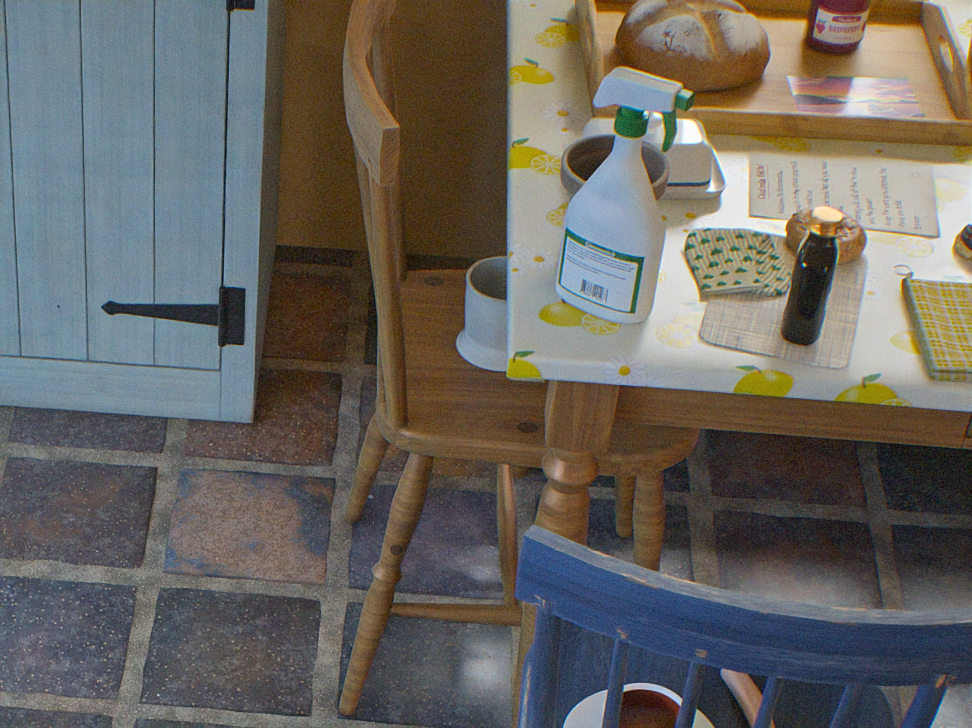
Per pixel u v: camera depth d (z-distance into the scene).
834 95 2.704
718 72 2.679
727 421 2.465
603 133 2.543
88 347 3.422
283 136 3.681
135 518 3.329
